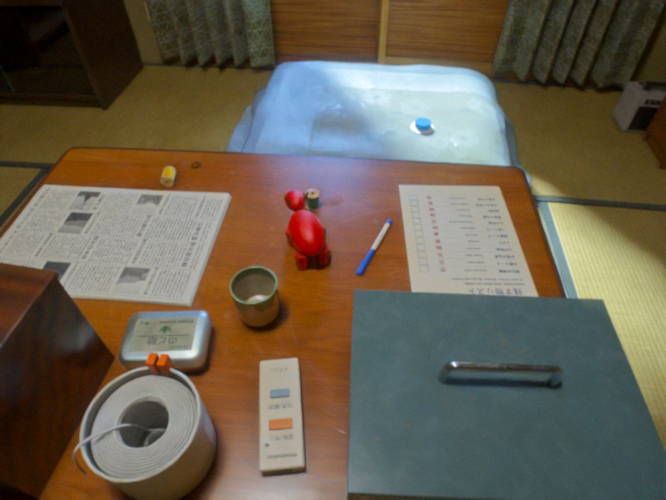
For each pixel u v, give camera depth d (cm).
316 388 64.3
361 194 93.3
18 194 156.0
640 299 125.0
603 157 171.3
